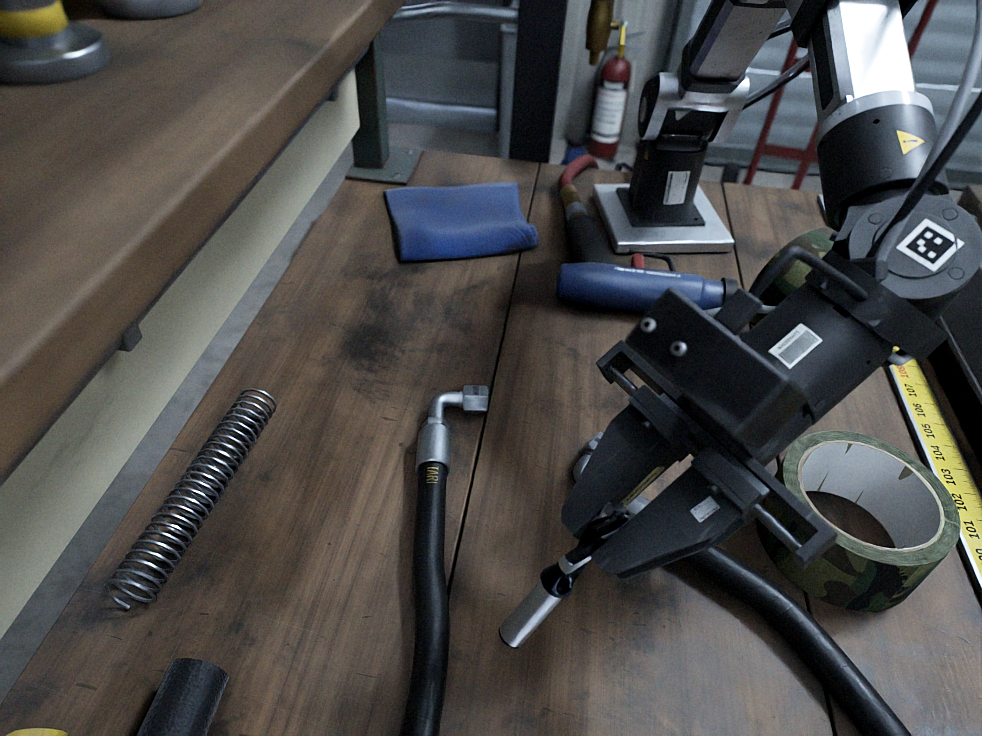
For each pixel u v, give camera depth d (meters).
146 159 0.201
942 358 0.676
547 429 0.586
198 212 0.197
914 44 2.018
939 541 0.448
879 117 0.363
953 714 0.428
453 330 0.678
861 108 0.370
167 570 0.470
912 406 0.616
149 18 0.290
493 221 0.814
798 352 0.338
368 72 0.824
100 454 0.439
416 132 3.071
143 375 0.474
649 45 2.767
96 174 0.194
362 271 0.744
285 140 0.249
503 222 0.806
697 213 0.824
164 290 0.451
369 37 0.329
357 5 0.318
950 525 0.458
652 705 0.423
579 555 0.360
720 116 0.728
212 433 0.536
